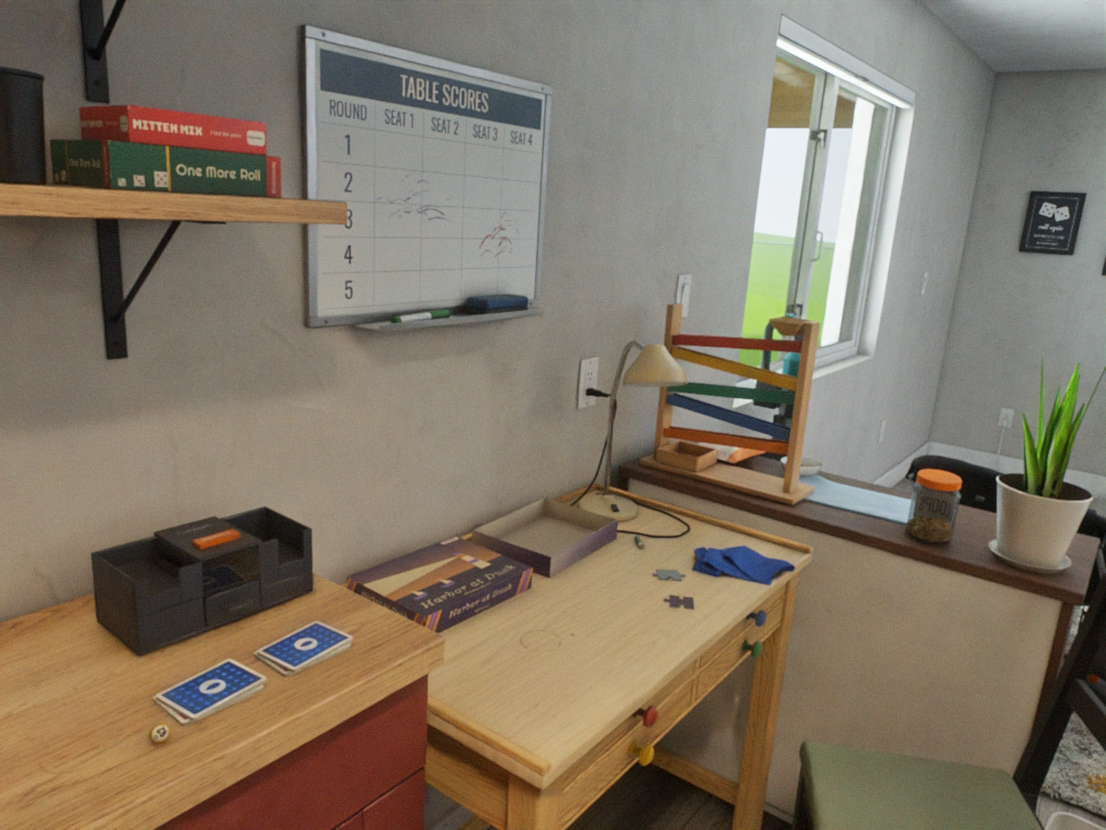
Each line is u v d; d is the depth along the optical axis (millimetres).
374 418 1378
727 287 2377
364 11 1201
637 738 1207
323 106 1167
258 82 1091
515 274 1583
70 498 1003
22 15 864
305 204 887
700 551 1590
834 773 1447
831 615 1752
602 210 1791
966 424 5027
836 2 2598
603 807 1987
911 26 3250
